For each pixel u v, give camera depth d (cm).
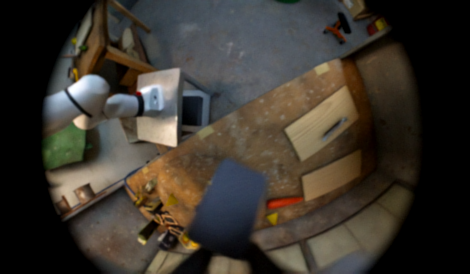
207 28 93.6
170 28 97.6
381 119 20.0
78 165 34.4
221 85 105.6
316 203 32.9
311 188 30.8
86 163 40.3
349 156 26.6
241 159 33.3
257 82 100.2
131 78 80.9
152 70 80.1
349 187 29.5
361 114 24.2
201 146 34.4
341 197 30.0
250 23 86.9
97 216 27.1
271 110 29.2
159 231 54.4
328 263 14.4
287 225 34.6
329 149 28.5
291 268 18.9
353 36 66.8
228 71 101.7
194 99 87.0
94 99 17.6
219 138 32.9
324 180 29.6
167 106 50.8
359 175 27.0
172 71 46.7
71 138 30.4
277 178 32.9
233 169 8.5
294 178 32.1
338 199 30.3
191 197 33.9
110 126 68.9
